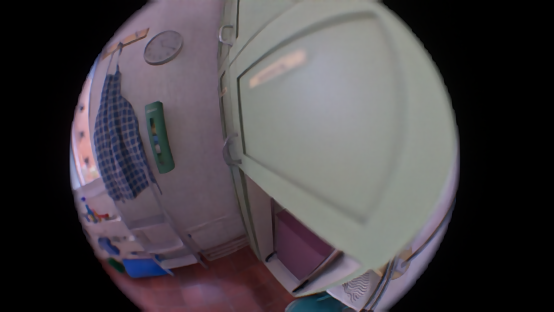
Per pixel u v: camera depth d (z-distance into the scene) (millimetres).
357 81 70
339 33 54
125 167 303
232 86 304
